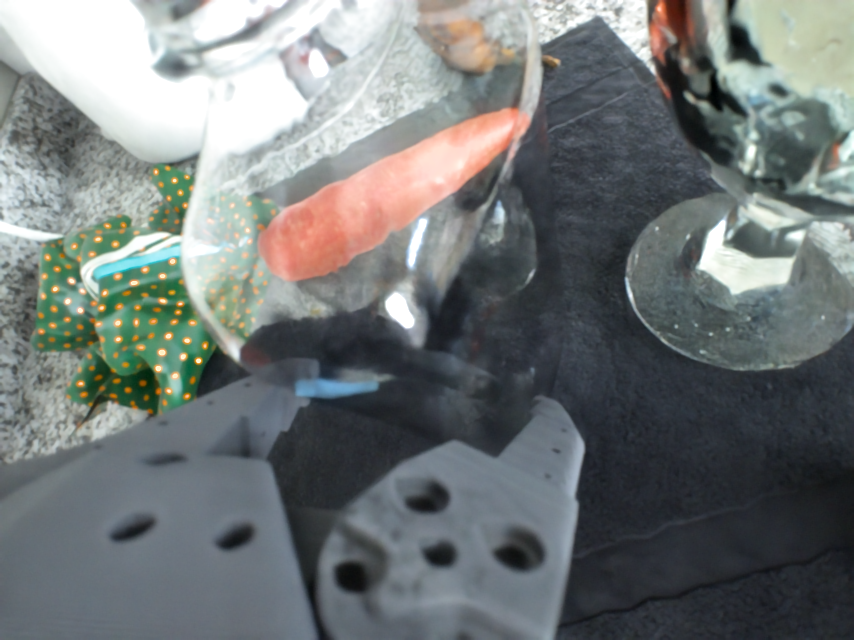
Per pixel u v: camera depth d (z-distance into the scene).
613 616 0.139
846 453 0.136
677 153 0.198
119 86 0.273
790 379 0.149
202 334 0.215
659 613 0.136
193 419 0.074
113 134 0.319
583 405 0.168
